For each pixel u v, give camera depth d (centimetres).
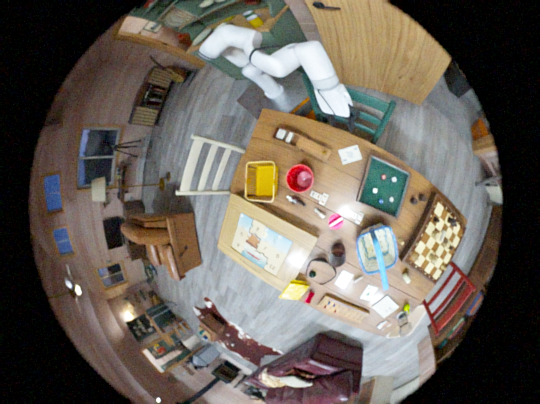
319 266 68.1
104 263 250.2
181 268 180.8
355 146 54.7
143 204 325.9
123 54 70.0
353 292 60.7
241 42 26.3
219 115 176.4
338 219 59.5
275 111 68.6
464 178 51.5
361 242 54.1
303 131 64.2
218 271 208.6
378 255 35.9
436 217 33.9
